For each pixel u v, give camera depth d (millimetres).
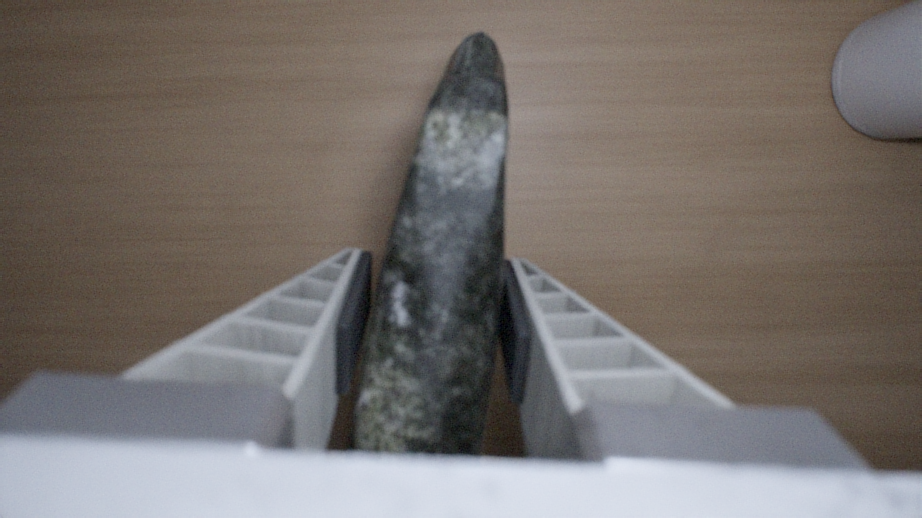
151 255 163
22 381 170
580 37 153
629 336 84
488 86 100
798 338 163
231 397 56
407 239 96
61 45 156
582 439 55
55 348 168
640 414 58
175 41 155
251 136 158
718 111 154
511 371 95
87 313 166
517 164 158
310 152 158
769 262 160
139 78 156
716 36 152
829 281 160
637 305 162
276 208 161
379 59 154
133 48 155
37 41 156
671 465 51
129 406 53
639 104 155
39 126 159
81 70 156
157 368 67
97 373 169
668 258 160
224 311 165
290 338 80
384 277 98
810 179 156
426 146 93
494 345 100
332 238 162
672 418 57
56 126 159
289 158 159
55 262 164
